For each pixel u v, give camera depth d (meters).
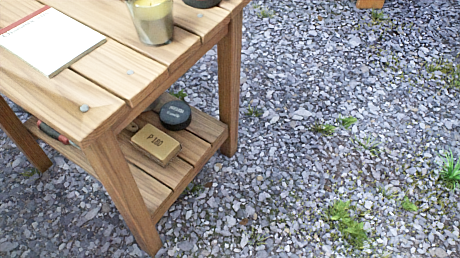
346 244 0.880
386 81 1.258
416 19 1.511
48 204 0.944
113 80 0.484
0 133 1.107
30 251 0.874
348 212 0.933
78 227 0.900
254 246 0.886
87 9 0.591
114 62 0.507
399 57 1.344
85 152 0.504
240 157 1.040
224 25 0.593
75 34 0.535
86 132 0.427
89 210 0.932
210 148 0.870
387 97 1.216
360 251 0.862
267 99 1.199
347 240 0.898
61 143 0.863
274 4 1.580
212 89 1.238
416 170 1.016
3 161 1.030
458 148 1.077
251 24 1.469
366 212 0.947
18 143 0.880
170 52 0.523
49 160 0.998
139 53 0.522
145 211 0.697
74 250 0.868
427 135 1.113
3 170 1.008
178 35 0.549
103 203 0.943
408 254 0.863
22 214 0.928
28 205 0.940
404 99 1.210
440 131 1.115
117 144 0.512
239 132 1.118
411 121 1.147
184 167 0.821
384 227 0.920
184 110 0.895
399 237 0.895
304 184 0.997
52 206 0.950
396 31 1.455
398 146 1.072
